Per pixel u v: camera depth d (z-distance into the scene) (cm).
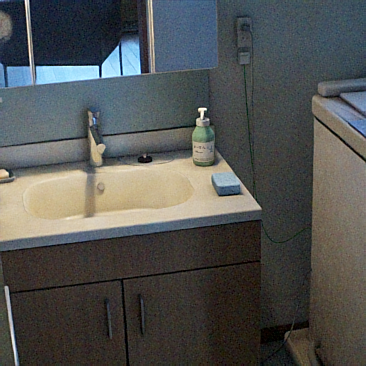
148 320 255.7
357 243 263.4
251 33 276.9
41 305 246.7
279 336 329.9
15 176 277.8
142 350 258.9
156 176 280.0
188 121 291.5
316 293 305.0
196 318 258.9
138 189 281.0
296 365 312.1
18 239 237.1
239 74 290.8
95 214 279.7
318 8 288.5
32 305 246.1
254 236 253.4
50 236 238.7
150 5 261.4
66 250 242.4
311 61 294.6
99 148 266.2
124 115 286.1
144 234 245.9
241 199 255.6
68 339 252.4
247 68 290.7
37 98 278.0
